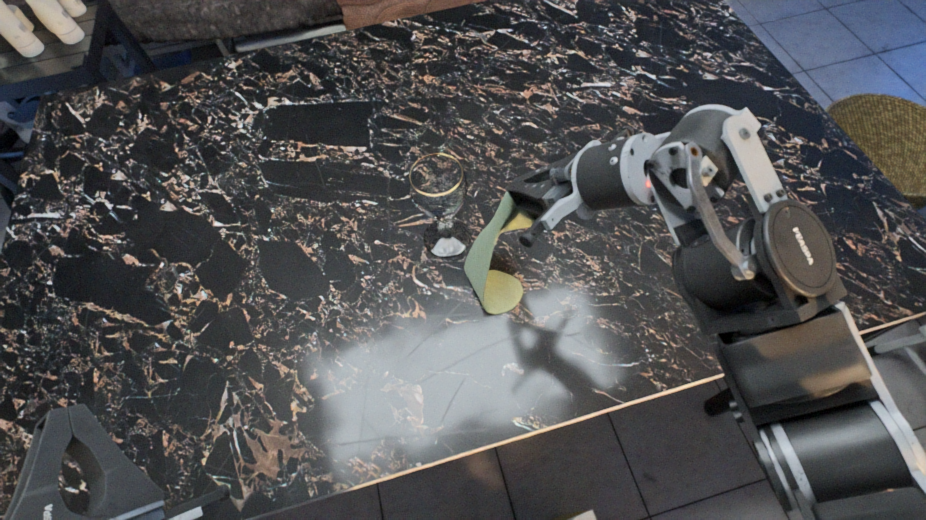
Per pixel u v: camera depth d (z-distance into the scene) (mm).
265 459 546
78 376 606
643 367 578
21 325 645
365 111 816
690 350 585
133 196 747
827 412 309
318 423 563
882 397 290
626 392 564
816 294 287
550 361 587
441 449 542
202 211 726
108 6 1171
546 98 811
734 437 1277
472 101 816
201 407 579
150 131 816
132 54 1261
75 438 308
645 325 604
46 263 693
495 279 643
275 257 680
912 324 1406
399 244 681
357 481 530
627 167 355
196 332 628
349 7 1344
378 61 878
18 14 1053
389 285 649
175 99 853
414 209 710
